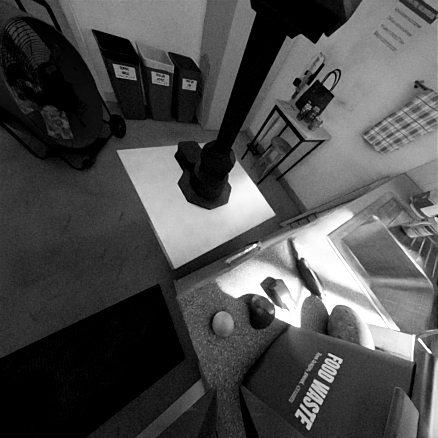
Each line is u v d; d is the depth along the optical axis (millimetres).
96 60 1226
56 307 773
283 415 146
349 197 968
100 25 1079
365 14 973
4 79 592
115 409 697
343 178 1368
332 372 159
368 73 1042
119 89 1243
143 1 1061
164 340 865
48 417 625
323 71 1244
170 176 465
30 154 1041
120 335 808
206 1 1180
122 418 696
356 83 1106
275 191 1858
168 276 1021
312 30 100
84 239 941
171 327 903
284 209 1770
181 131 1712
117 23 1101
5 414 595
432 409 106
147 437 695
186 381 828
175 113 1701
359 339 239
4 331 683
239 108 222
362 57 1042
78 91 1051
